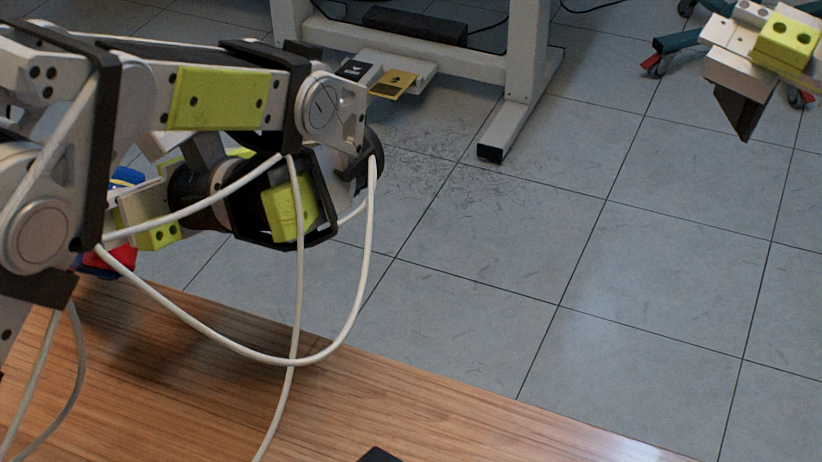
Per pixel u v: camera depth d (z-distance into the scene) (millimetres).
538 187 2463
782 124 2652
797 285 2186
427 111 2725
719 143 2591
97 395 833
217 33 3069
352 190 769
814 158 2536
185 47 639
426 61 2702
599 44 2982
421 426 803
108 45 567
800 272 2217
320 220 739
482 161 2548
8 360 864
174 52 610
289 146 672
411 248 2299
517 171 2514
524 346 2062
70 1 3243
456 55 2672
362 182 797
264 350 869
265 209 682
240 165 742
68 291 540
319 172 725
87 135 508
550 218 2372
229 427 805
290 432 801
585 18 3103
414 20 2761
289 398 827
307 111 666
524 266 2246
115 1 3238
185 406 823
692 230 2331
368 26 2793
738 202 2407
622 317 2121
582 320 2116
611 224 2352
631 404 1942
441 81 2840
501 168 2525
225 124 604
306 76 664
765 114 2689
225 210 745
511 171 2515
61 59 484
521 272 2232
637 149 2577
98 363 860
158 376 848
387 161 2555
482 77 2666
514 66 2570
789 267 2230
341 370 850
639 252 2276
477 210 2399
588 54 2939
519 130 2597
